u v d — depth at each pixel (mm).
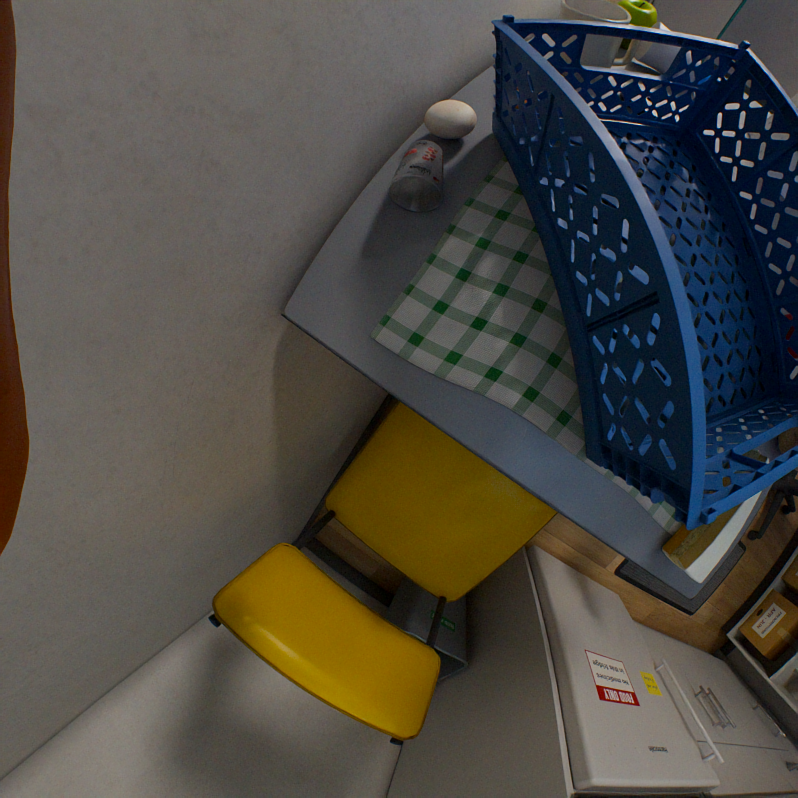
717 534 131
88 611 118
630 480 132
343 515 545
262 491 473
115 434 140
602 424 168
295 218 195
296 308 245
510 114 139
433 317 218
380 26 84
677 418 84
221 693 328
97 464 128
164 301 137
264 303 231
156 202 90
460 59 156
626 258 95
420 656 337
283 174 154
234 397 269
